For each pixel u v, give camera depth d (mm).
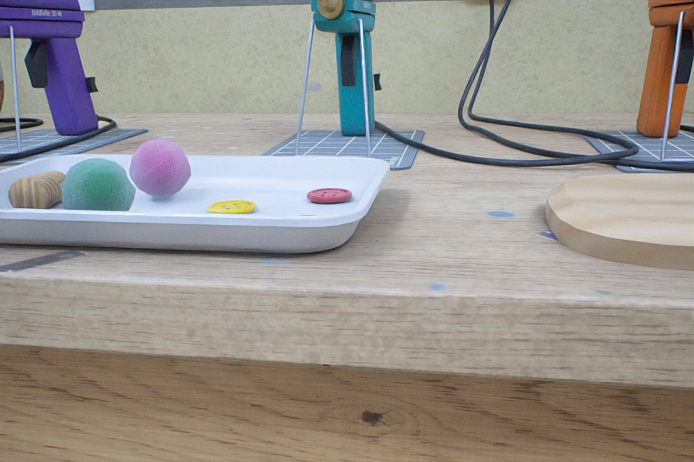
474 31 817
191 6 865
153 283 288
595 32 794
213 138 671
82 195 334
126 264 307
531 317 264
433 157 547
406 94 853
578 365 267
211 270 297
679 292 262
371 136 649
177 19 873
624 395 290
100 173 338
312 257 311
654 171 468
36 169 440
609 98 814
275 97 883
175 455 341
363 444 320
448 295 267
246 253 319
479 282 276
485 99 839
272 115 847
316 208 385
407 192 431
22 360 339
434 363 277
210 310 287
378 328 277
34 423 350
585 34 797
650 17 588
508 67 823
